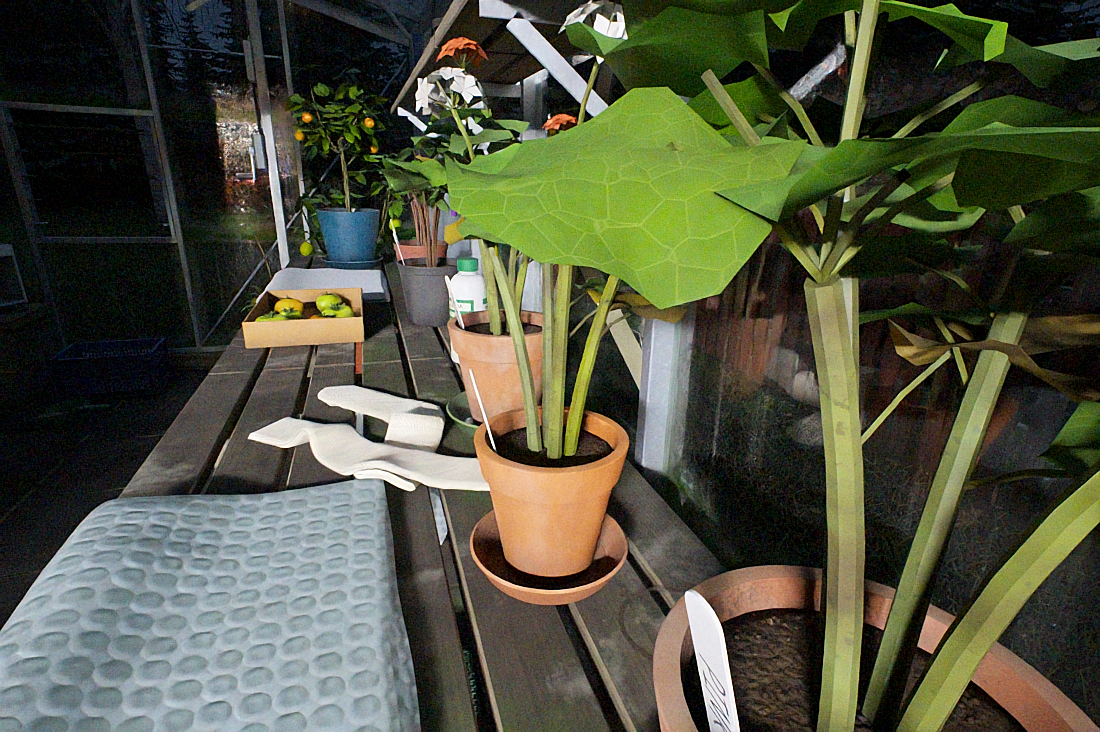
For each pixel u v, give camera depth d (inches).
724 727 7.70
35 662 15.09
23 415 105.79
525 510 17.55
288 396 34.21
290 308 47.02
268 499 22.92
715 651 7.04
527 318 31.89
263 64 77.98
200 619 16.96
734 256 3.37
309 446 28.22
